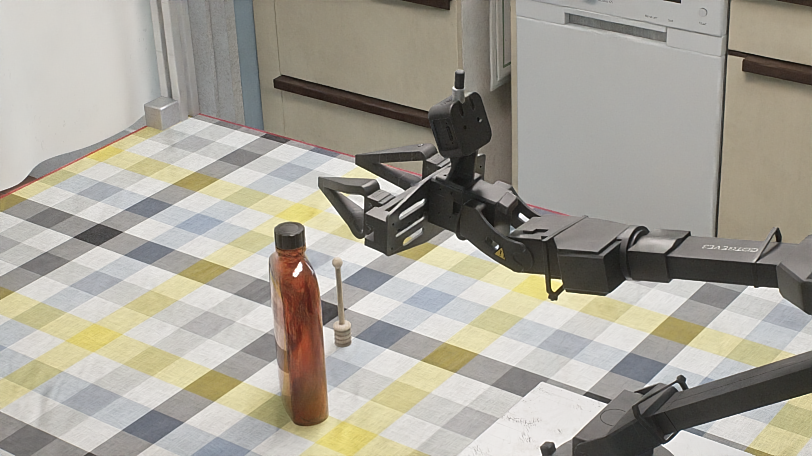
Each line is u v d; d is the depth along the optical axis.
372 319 1.834
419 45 3.295
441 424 1.638
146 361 1.772
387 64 3.371
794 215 2.911
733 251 1.226
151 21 2.370
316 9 3.432
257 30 3.568
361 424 1.644
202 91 3.633
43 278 1.955
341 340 1.778
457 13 3.205
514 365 1.734
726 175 2.966
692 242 1.259
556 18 3.042
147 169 2.230
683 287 1.872
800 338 1.760
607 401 1.664
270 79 3.606
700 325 1.793
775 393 1.234
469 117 1.335
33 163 2.247
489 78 3.365
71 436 1.646
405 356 1.759
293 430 1.639
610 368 1.721
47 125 2.257
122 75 2.328
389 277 1.922
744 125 2.899
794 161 2.866
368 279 1.920
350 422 1.648
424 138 3.391
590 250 1.260
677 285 1.877
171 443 1.627
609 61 3.007
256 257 1.982
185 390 1.715
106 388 1.725
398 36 3.321
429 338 1.792
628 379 1.700
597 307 1.838
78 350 1.799
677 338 1.770
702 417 1.288
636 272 1.266
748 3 2.795
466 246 1.986
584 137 3.115
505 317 1.826
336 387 1.709
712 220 3.013
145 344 1.805
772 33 2.790
